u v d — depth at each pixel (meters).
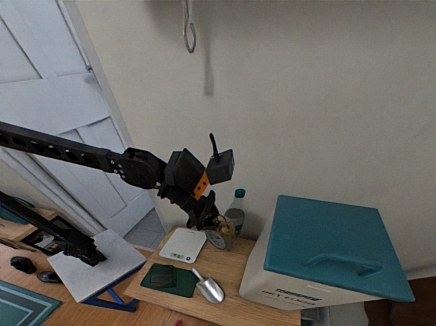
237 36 0.221
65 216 1.022
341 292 0.232
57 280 1.081
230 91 0.273
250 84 0.258
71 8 0.240
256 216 0.528
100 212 1.119
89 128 0.875
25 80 0.615
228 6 0.202
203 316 0.461
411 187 0.325
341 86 0.234
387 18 0.181
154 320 0.991
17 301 1.072
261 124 0.302
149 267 0.566
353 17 0.186
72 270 0.666
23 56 0.590
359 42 0.199
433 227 0.388
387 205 0.372
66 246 0.508
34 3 0.570
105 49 0.270
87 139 0.876
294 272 0.219
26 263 1.213
